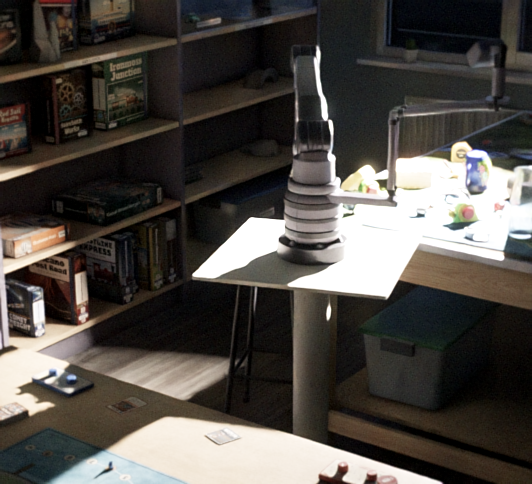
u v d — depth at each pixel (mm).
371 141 6813
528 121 5174
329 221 3455
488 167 4213
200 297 5785
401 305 4385
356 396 4263
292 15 5972
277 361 5097
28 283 5227
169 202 5502
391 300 5745
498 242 3712
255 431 2893
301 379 3643
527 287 3628
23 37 5030
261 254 3554
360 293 3263
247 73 6105
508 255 3609
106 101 5192
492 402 4217
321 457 2774
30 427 2914
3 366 3241
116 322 5351
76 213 5232
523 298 3646
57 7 4895
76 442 2838
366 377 4409
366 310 5628
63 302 5132
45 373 3161
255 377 4392
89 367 5044
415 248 3742
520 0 6144
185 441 2847
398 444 4057
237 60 6263
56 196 5280
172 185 5527
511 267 3571
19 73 4574
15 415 2937
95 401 3044
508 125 5153
